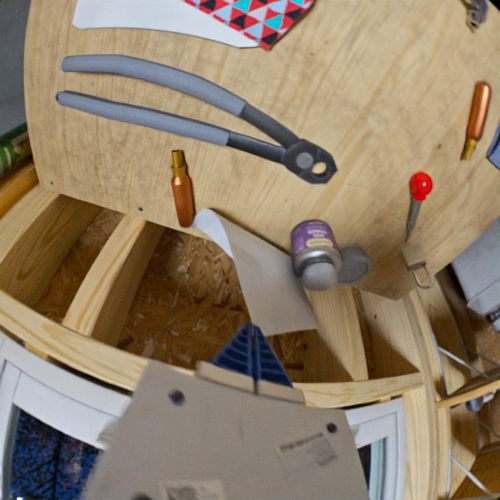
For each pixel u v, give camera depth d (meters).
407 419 0.264
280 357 0.379
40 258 0.248
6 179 0.180
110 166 0.223
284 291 0.230
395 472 0.176
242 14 0.092
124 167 0.224
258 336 0.150
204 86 0.138
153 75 0.126
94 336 0.185
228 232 0.211
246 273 0.191
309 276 0.226
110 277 0.219
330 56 0.115
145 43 0.113
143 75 0.125
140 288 0.365
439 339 0.571
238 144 0.186
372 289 0.378
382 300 0.500
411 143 0.157
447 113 0.113
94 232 0.395
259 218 0.273
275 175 0.223
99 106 0.142
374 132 0.162
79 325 0.170
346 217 0.253
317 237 0.239
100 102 0.141
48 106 0.144
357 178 0.208
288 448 0.059
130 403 0.056
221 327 0.379
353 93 0.137
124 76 0.137
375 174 0.199
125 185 0.246
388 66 0.105
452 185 0.175
